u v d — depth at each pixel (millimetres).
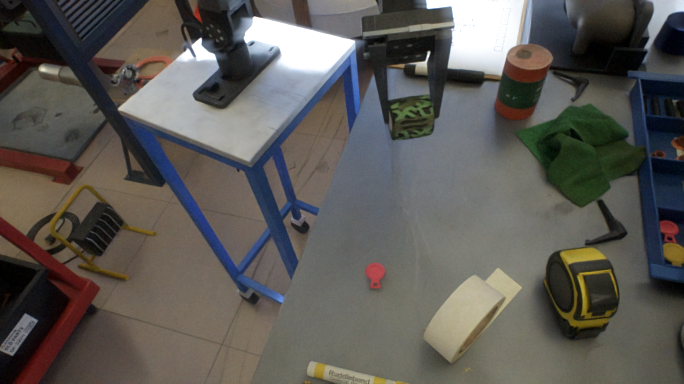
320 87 795
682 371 433
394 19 474
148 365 1416
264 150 711
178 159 1966
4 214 1879
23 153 2003
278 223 844
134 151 1716
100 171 1973
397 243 556
